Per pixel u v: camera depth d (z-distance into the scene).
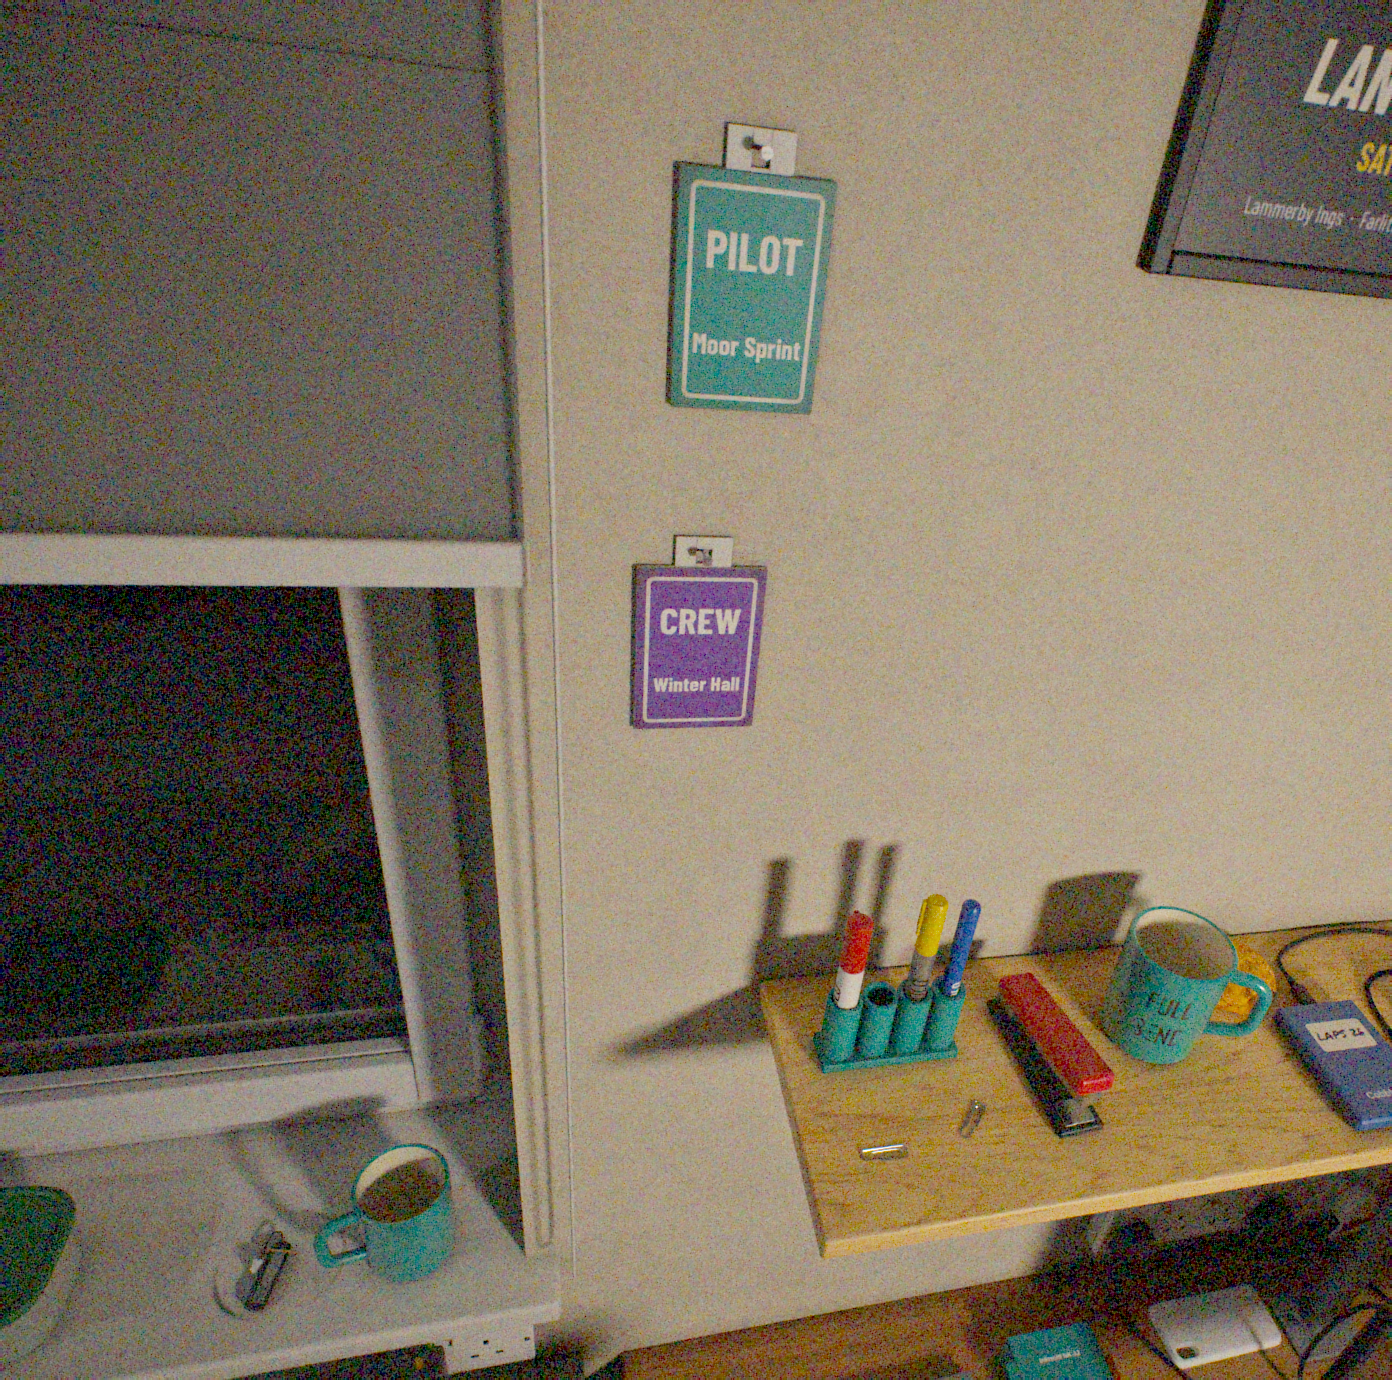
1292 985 0.867
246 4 0.390
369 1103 1.004
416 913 0.881
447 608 0.751
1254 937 0.925
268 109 0.408
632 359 0.515
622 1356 1.101
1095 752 0.753
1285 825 0.854
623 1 0.431
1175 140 0.517
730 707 0.646
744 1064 0.866
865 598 0.629
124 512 0.482
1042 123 0.497
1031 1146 0.714
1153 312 0.567
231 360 0.456
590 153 0.459
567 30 0.432
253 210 0.426
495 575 0.535
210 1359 0.850
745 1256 1.047
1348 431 0.643
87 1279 0.887
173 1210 0.944
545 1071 0.810
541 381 0.511
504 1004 1.001
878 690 0.672
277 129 0.413
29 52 0.382
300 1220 0.952
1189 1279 1.251
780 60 0.456
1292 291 0.579
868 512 0.596
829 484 0.580
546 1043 0.792
